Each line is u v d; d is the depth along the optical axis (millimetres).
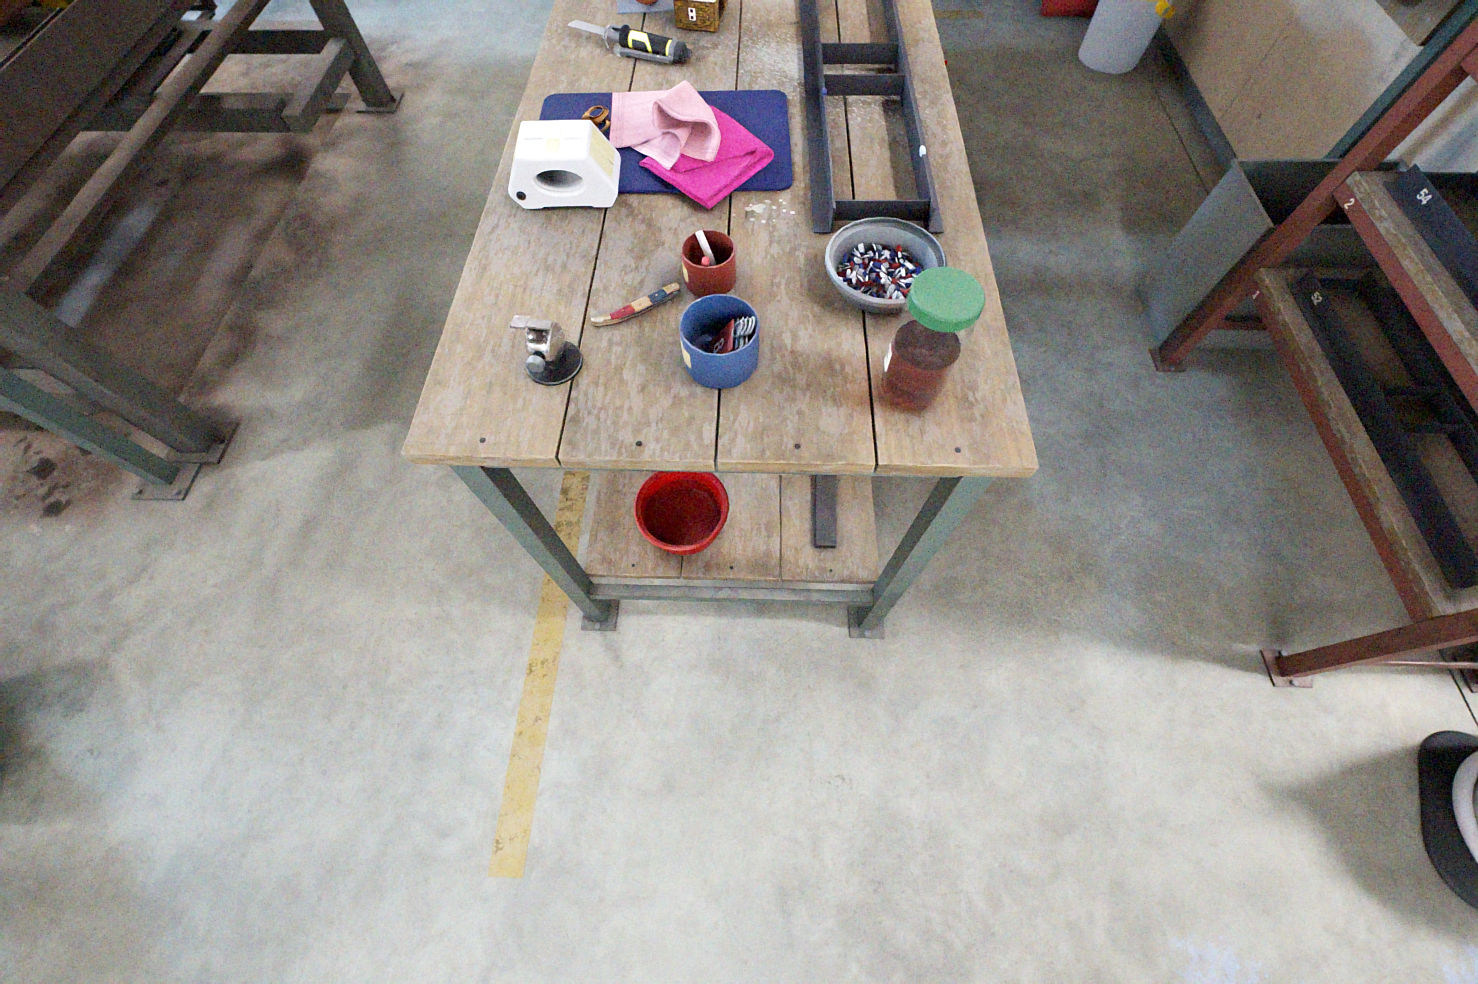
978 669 1308
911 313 555
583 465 659
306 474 1559
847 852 1153
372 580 1421
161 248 2051
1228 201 1469
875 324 726
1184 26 2298
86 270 2005
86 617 1388
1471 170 1361
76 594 1414
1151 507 1484
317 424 1631
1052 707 1270
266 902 1127
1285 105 1848
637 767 1226
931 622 1357
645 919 1107
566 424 664
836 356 704
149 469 1481
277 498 1527
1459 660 1298
